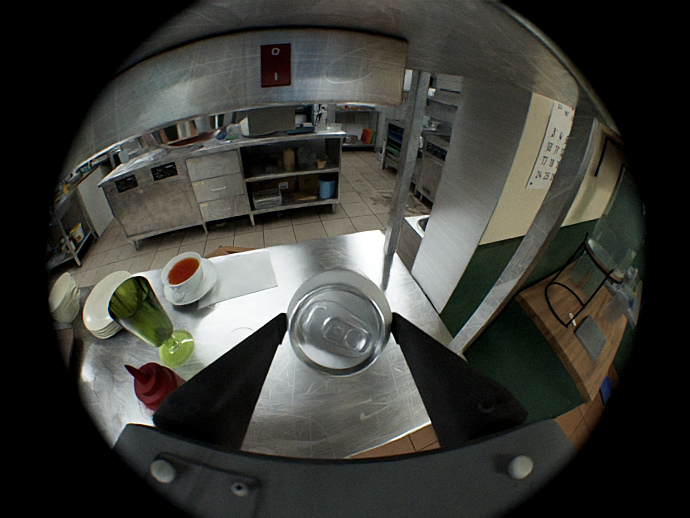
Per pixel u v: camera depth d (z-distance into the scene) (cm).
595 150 27.6
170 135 11.9
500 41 6.5
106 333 30.5
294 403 31.1
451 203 36.1
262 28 9.3
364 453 90.8
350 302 12.1
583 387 32.8
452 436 5.2
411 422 29.4
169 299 40.9
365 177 335.7
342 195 285.4
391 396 32.7
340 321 12.0
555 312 51.2
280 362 36.0
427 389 7.7
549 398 44.5
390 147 334.0
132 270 167.7
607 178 39.2
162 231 188.0
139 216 169.0
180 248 195.6
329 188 229.7
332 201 236.6
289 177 235.4
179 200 177.0
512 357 61.0
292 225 230.8
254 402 7.6
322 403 31.5
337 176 222.9
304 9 6.8
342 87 13.6
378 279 51.8
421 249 47.8
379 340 12.2
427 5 5.2
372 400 32.2
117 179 131.6
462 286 41.0
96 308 32.9
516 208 30.3
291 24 9.3
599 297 55.4
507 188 26.4
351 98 14.4
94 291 35.2
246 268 51.7
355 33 10.9
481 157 27.5
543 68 7.1
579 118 10.6
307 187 249.9
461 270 36.8
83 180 154.9
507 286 24.4
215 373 6.6
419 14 6.5
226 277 49.1
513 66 10.1
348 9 7.0
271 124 33.2
